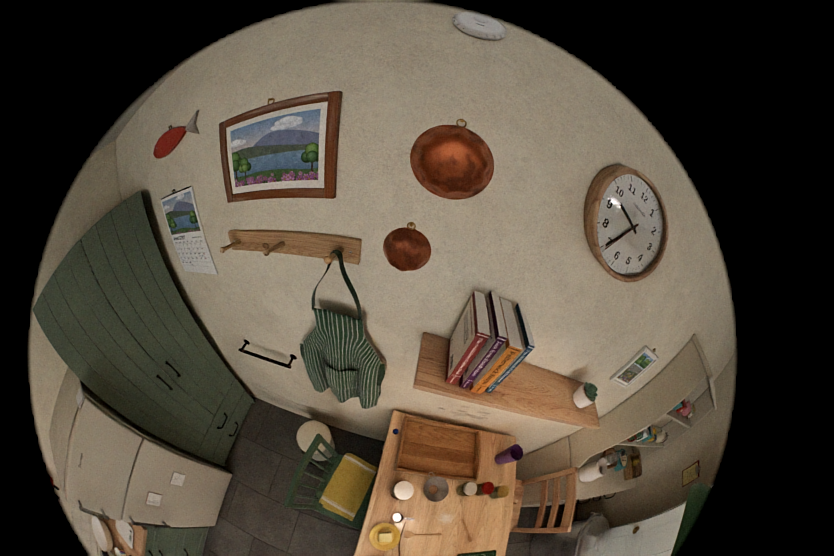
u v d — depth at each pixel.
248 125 0.248
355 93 0.208
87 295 0.223
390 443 1.075
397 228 0.459
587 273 0.369
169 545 0.534
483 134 0.237
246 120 0.234
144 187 0.320
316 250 0.531
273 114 0.235
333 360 0.858
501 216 0.365
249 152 0.314
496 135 0.229
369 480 1.217
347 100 0.223
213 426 1.257
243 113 0.211
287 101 0.207
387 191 0.391
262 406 1.850
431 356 0.642
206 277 0.725
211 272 0.684
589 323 0.470
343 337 0.742
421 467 1.005
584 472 0.828
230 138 0.269
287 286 0.684
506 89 0.130
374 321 0.723
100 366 0.349
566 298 0.449
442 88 0.174
